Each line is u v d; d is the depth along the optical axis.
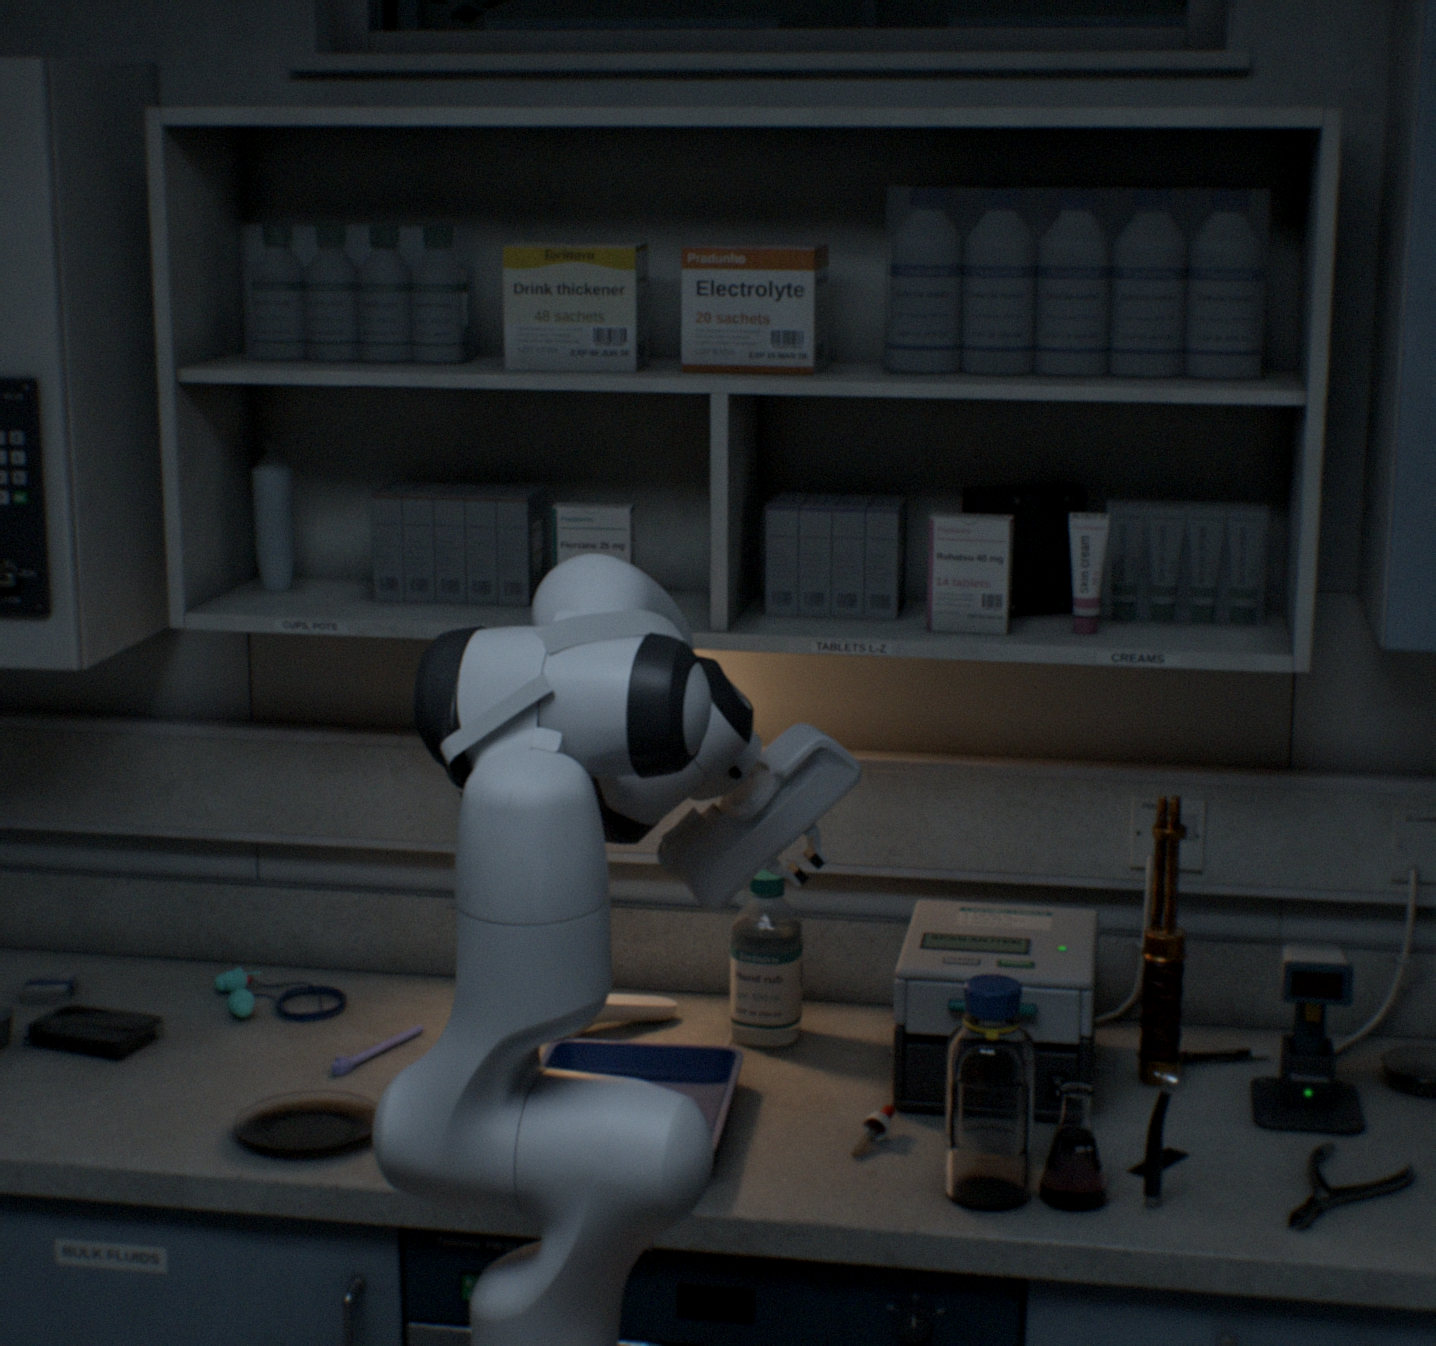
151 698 2.913
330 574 2.833
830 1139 2.444
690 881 2.287
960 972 2.463
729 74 2.640
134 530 2.733
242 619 2.619
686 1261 2.314
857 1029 2.740
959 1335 2.280
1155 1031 2.566
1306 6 2.520
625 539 2.579
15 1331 2.464
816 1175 2.360
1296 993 2.440
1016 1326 2.268
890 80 2.611
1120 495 2.651
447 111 2.462
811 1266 2.292
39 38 2.769
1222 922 2.739
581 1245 1.743
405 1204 2.331
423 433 2.776
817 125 2.400
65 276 2.534
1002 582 2.512
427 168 2.710
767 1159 2.397
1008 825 2.721
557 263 2.538
